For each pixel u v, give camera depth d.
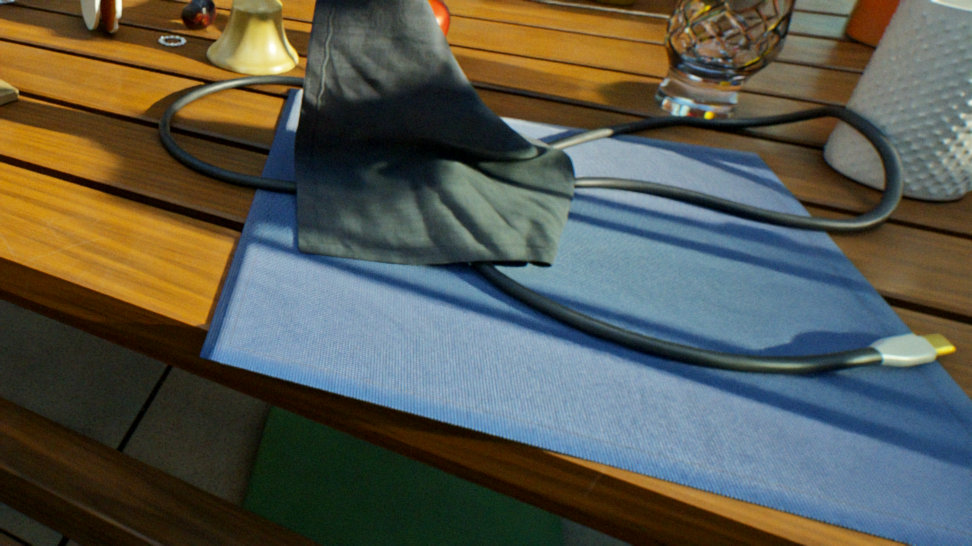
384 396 0.313
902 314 0.360
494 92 0.594
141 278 0.385
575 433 0.296
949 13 0.415
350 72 0.404
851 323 0.353
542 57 0.665
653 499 0.278
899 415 0.304
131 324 0.378
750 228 0.423
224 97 0.586
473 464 0.312
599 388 0.317
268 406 1.221
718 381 0.320
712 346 0.339
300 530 1.004
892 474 0.279
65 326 1.391
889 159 0.437
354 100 0.416
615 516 0.289
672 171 0.480
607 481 0.284
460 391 0.316
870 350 0.322
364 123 0.431
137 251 0.406
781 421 0.301
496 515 1.019
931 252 0.404
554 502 0.370
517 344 0.340
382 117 0.422
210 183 0.470
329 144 0.465
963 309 0.364
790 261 0.395
